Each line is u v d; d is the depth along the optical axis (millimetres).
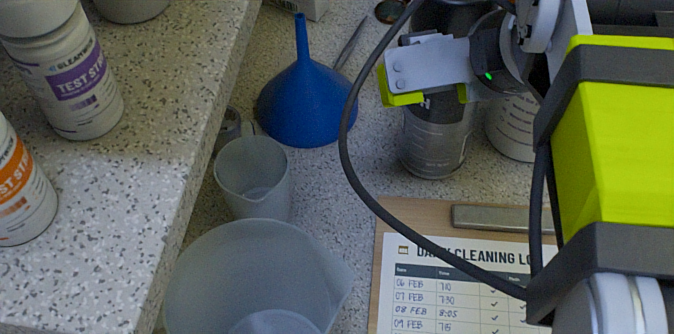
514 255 565
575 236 177
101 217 290
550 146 252
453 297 545
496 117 609
